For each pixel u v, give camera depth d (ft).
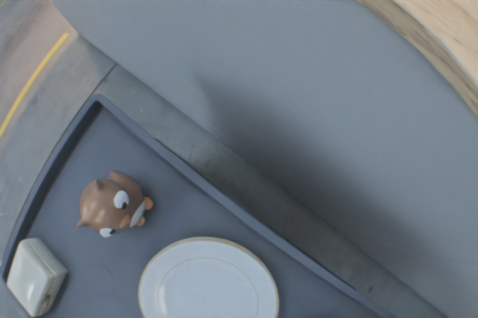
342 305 1.207
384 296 3.739
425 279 2.369
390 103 0.750
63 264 1.223
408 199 1.205
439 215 1.047
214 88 1.950
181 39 1.485
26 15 4.584
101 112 1.345
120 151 1.315
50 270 1.088
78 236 1.249
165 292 1.139
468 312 1.995
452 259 1.308
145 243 1.252
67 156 1.303
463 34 0.377
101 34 2.926
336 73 0.838
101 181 0.908
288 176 2.918
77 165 1.304
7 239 3.801
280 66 1.059
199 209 1.279
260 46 1.019
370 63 0.671
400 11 0.395
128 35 2.154
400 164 1.005
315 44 0.780
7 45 4.455
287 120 1.540
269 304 1.110
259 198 3.985
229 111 2.243
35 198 1.198
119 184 1.014
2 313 3.497
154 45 1.940
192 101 2.906
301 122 1.423
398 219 1.553
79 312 1.181
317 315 1.200
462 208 0.824
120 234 1.256
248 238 1.261
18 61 4.365
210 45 1.315
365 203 1.804
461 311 2.253
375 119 0.893
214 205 1.282
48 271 1.061
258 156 3.103
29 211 1.190
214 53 1.377
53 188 1.284
